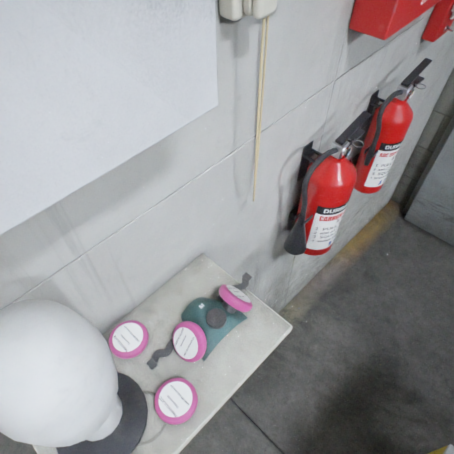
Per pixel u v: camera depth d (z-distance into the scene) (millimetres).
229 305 797
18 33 258
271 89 770
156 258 808
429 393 1627
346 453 1499
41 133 306
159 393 715
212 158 754
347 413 1586
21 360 424
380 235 2149
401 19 810
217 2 554
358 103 1131
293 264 1588
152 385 750
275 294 1643
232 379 752
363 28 826
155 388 746
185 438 691
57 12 267
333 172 983
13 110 281
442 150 1815
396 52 1124
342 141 938
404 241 2118
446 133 1806
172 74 369
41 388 419
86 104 321
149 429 702
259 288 1436
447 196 1934
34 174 322
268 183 996
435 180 1929
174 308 851
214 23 372
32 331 444
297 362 1720
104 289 737
